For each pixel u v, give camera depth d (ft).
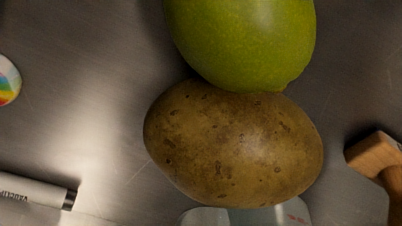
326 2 0.619
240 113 0.569
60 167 0.935
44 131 0.845
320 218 1.085
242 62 0.452
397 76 0.723
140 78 0.735
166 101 0.619
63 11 0.637
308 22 0.460
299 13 0.446
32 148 0.886
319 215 1.074
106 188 0.995
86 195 1.019
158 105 0.627
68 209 0.967
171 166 0.600
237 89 0.510
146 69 0.720
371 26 0.649
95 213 1.083
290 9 0.437
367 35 0.661
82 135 0.852
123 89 0.755
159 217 1.093
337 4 0.621
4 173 0.928
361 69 0.713
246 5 0.424
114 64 0.712
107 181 0.974
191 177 0.586
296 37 0.450
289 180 0.595
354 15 0.635
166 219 1.100
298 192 0.635
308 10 0.459
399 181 0.798
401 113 0.791
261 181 0.581
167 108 0.608
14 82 0.709
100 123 0.824
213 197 0.601
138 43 0.679
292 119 0.605
